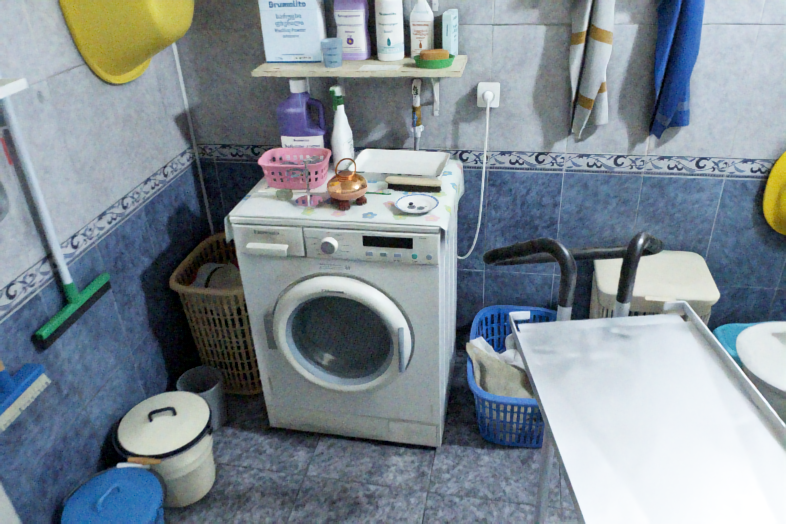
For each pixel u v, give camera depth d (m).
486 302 2.414
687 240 2.126
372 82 2.070
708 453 0.883
